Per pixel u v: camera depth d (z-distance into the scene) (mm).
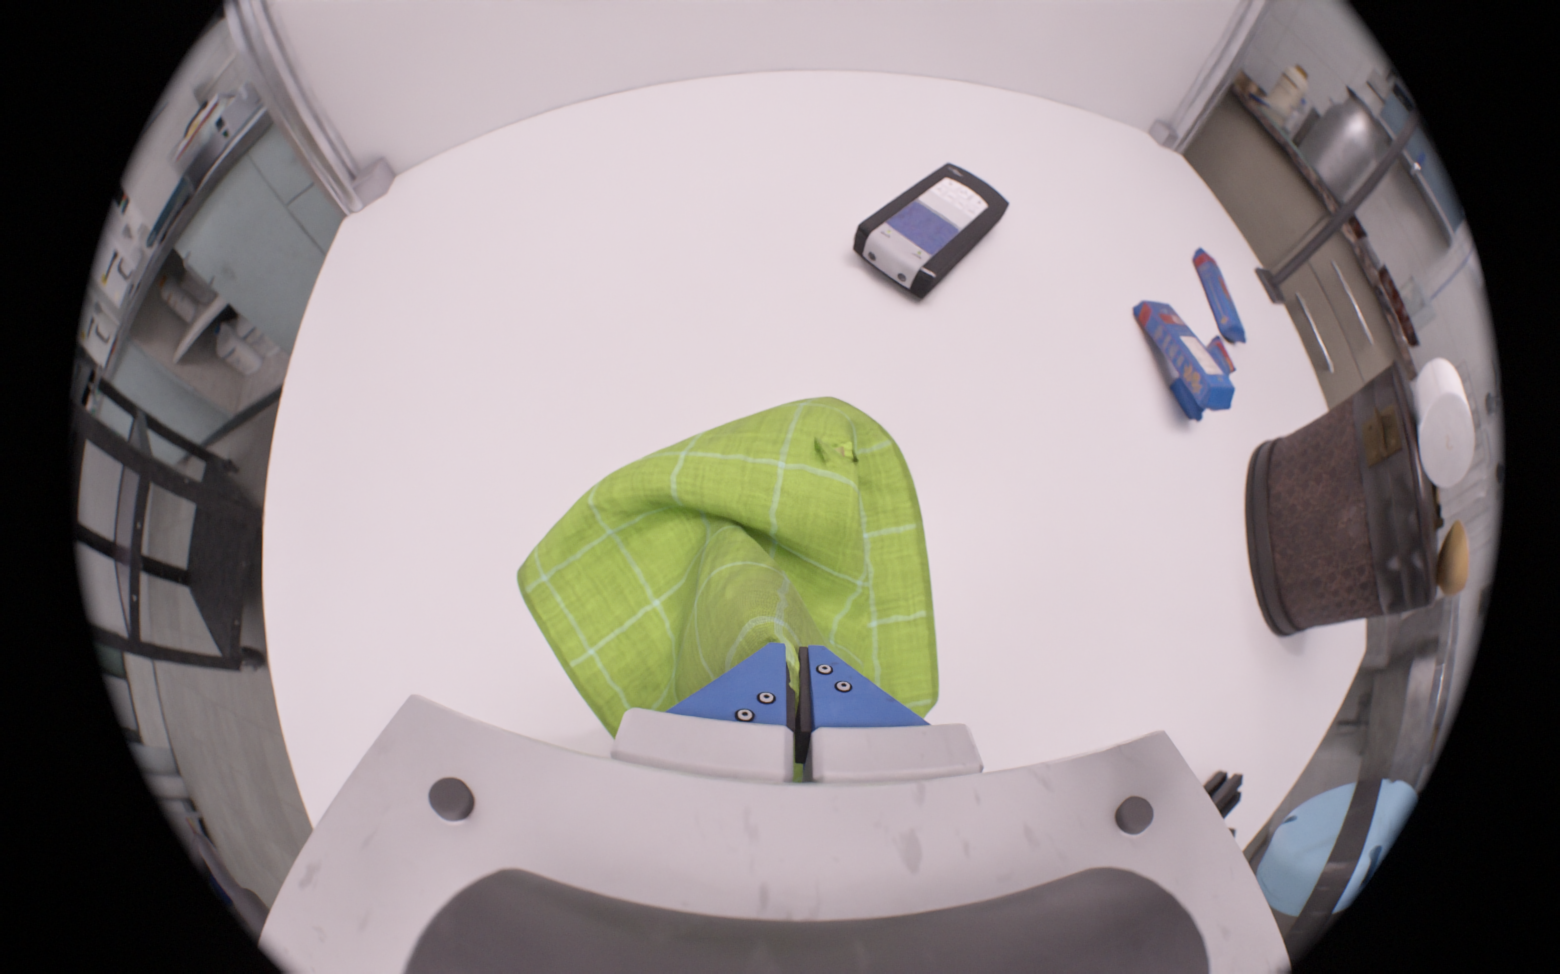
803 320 267
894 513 231
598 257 278
